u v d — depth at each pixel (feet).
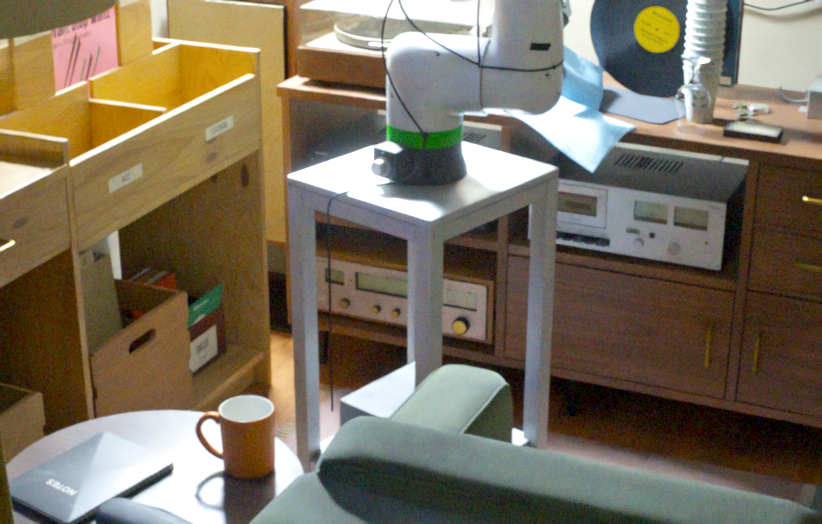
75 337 8.791
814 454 10.267
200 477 6.790
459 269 10.758
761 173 9.359
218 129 9.884
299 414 9.184
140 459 6.857
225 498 6.622
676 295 9.915
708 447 10.365
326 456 4.905
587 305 10.219
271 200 11.540
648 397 11.068
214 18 11.146
